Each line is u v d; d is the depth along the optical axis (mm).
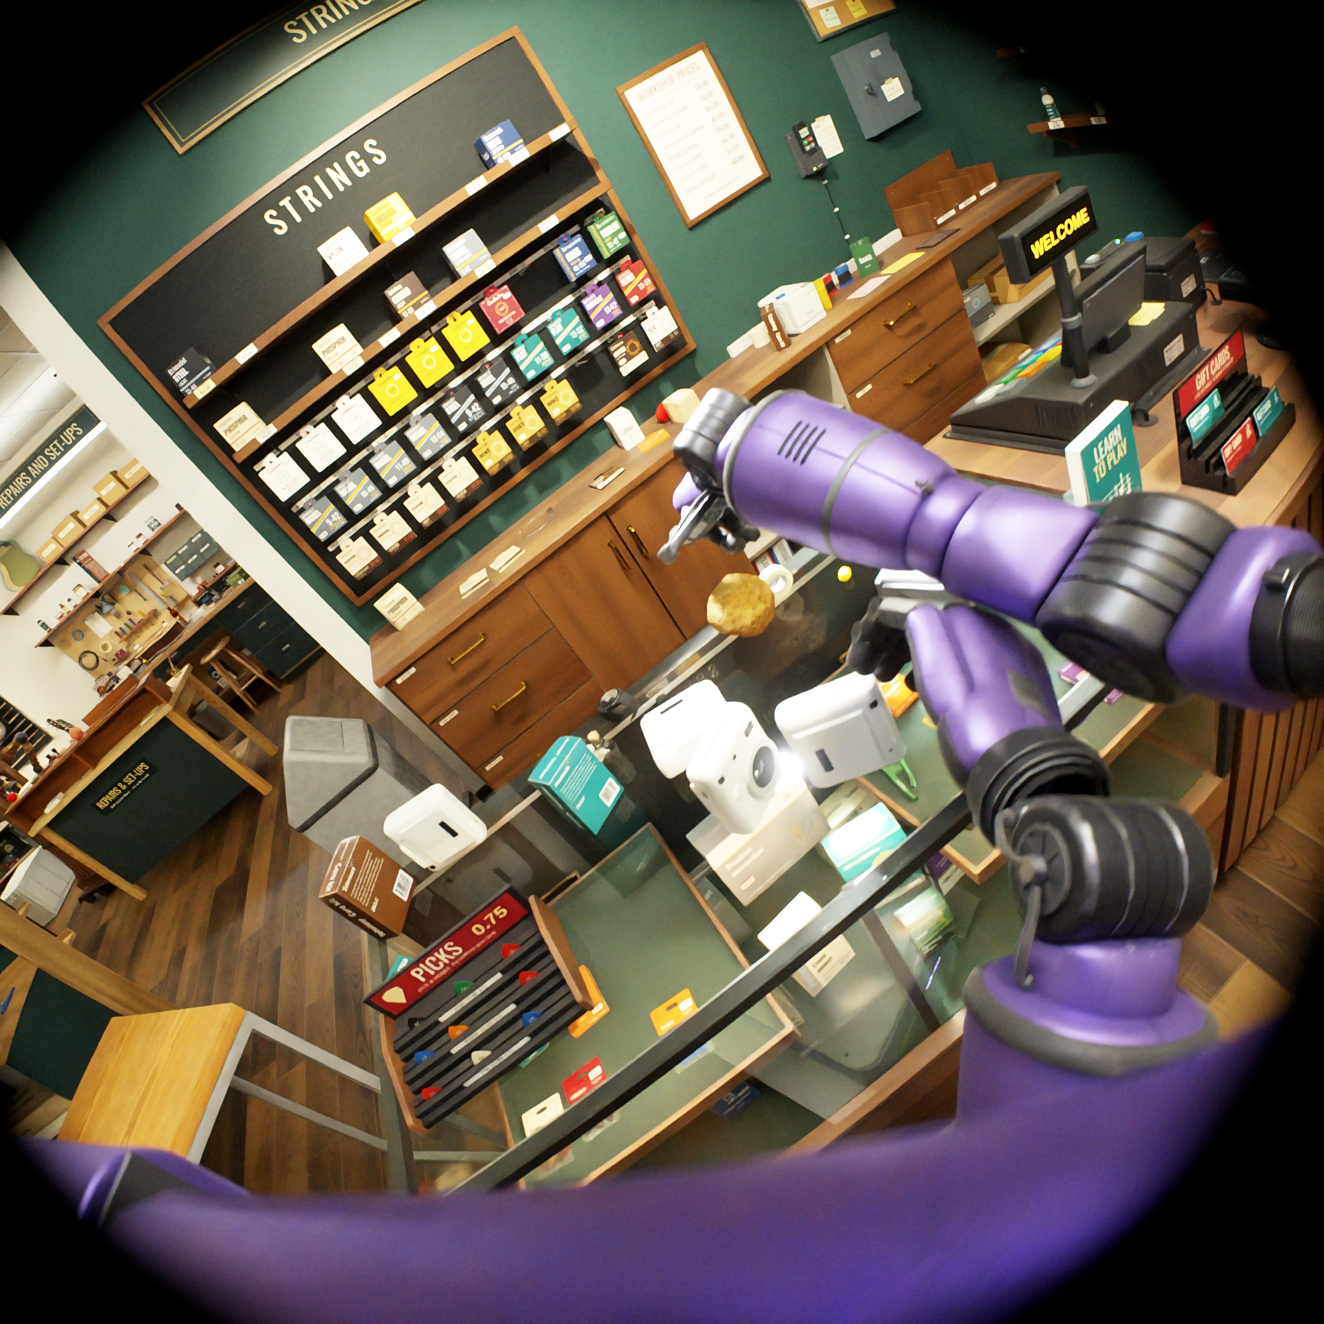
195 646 5355
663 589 2275
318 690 5219
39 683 5483
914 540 543
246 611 5401
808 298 2147
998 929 1006
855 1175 69
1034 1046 310
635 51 1880
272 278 1806
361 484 2050
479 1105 1818
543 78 1812
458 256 1857
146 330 1736
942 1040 956
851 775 767
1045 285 2392
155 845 4176
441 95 1749
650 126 1990
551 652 2219
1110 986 309
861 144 2250
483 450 2141
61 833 3904
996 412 1050
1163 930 318
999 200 2192
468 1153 1693
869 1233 60
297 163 1694
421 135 1781
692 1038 673
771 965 684
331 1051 2284
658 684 1156
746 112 2074
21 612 5205
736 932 1218
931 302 2189
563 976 777
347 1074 1226
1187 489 790
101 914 4531
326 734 2347
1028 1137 63
